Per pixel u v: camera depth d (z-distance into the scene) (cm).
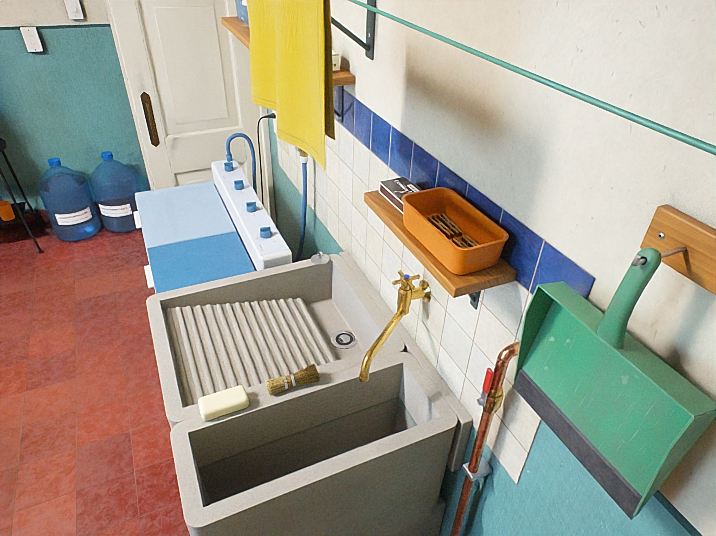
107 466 198.0
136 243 320.9
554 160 74.7
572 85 68.9
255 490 98.6
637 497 65.1
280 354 138.8
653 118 59.5
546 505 96.1
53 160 300.6
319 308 165.8
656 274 63.6
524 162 80.5
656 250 55.1
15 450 202.6
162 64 200.2
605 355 67.7
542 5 70.6
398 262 131.2
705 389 61.2
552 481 92.7
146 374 235.3
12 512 183.2
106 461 199.7
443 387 120.6
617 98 63.1
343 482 105.3
